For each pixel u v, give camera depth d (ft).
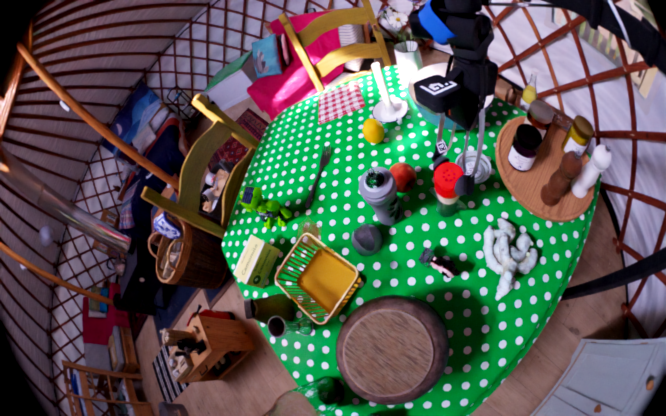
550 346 2.153
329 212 2.020
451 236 1.528
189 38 7.880
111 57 4.451
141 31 4.846
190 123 12.022
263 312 1.491
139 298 4.853
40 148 2.508
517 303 1.125
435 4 0.607
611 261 2.015
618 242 1.923
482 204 1.523
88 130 5.992
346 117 2.495
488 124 1.772
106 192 8.803
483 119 0.869
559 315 2.307
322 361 1.460
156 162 6.667
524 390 2.012
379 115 2.295
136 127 9.153
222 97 9.742
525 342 0.978
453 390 1.040
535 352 2.255
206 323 3.612
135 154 3.817
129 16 3.423
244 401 3.643
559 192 1.006
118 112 7.767
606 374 0.759
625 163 1.638
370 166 2.068
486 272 1.315
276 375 3.766
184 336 3.183
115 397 4.317
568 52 2.123
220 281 5.245
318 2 6.926
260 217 2.169
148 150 8.532
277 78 6.644
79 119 4.762
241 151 7.627
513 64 3.978
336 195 2.071
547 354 2.116
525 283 1.154
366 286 1.614
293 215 2.162
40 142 2.425
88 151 6.868
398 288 1.520
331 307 1.627
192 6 6.052
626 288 1.553
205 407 3.787
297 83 5.871
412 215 1.717
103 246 8.098
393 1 5.540
